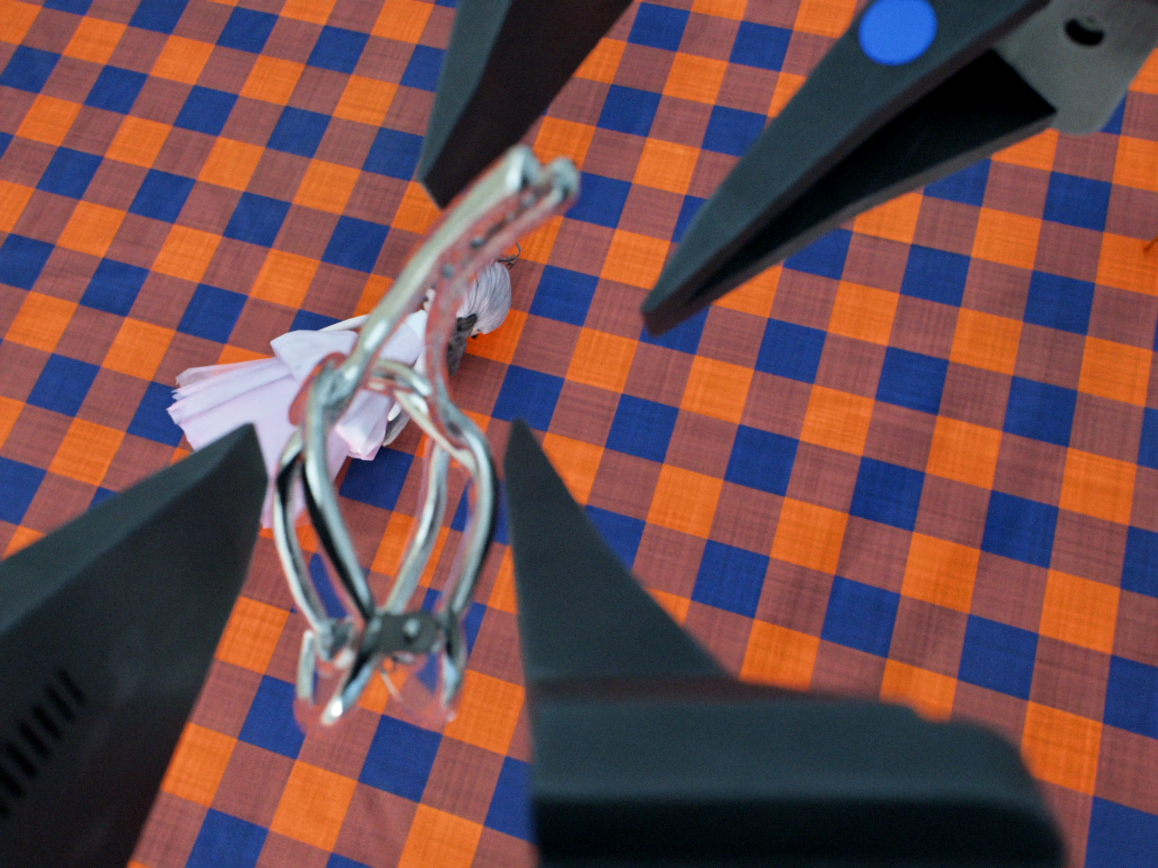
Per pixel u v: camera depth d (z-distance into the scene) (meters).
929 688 0.399
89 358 0.486
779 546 0.424
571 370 0.462
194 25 0.555
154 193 0.517
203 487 0.109
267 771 0.409
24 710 0.084
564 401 0.456
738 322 0.463
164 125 0.532
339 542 0.107
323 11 0.551
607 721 0.050
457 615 0.112
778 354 0.456
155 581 0.101
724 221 0.119
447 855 0.392
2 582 0.088
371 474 0.452
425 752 0.407
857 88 0.115
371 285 0.487
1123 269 0.456
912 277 0.464
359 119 0.523
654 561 0.426
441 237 0.102
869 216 0.477
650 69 0.518
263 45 0.546
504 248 0.101
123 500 0.103
